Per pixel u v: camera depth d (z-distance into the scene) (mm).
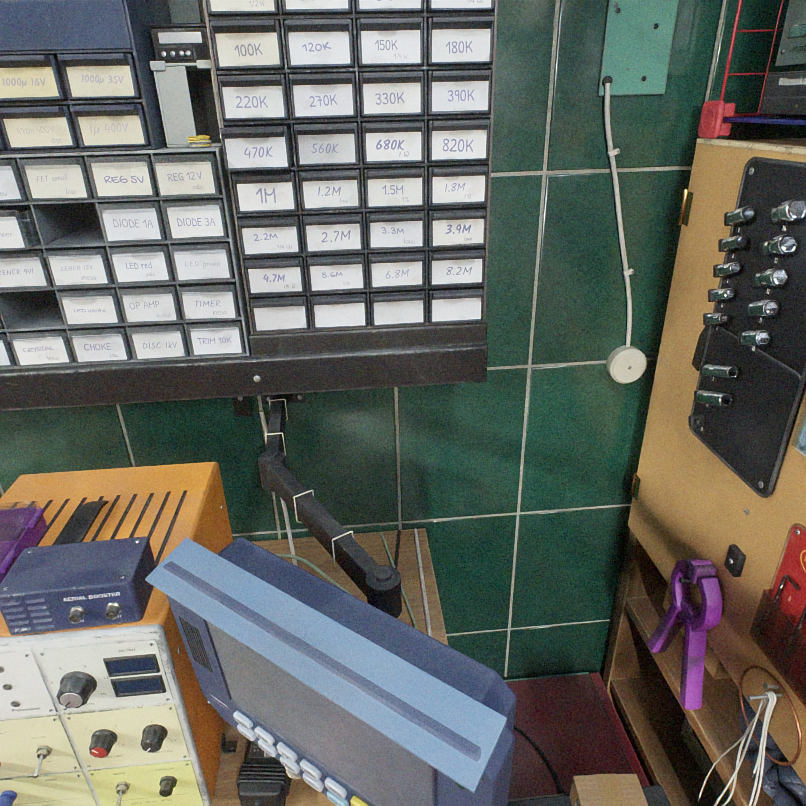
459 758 319
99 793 565
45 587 468
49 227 615
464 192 611
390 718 339
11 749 528
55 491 667
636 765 1028
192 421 874
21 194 634
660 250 824
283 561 455
